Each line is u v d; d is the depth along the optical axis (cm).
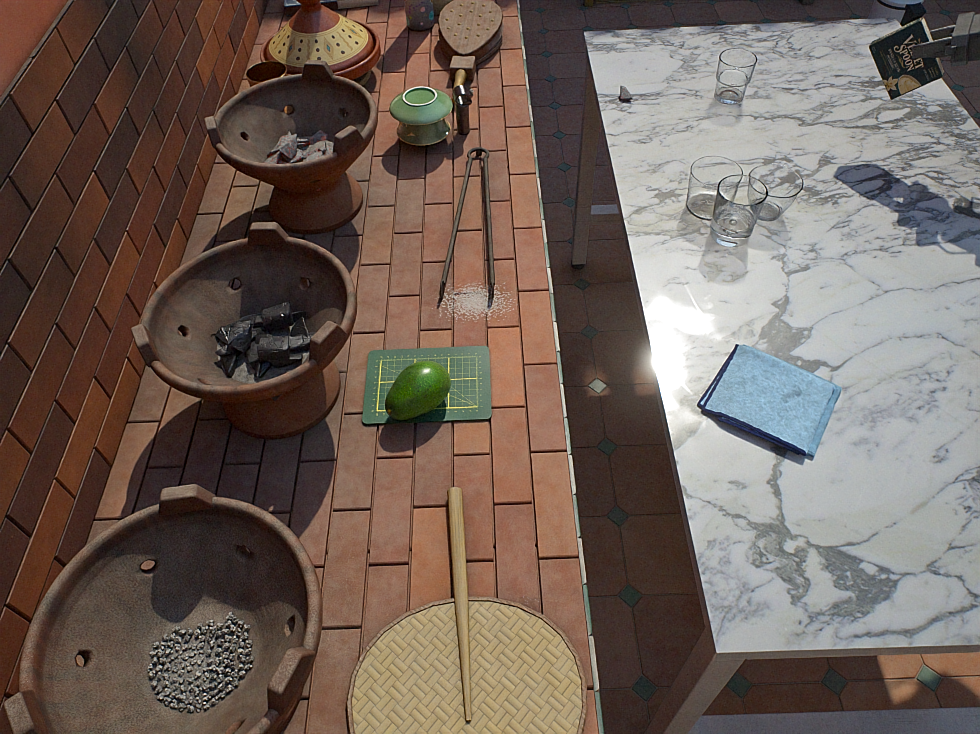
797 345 114.9
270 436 100.4
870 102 155.4
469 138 143.5
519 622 83.2
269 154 124.2
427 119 134.2
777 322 118.0
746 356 112.2
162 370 86.5
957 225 130.7
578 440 193.2
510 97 151.9
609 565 171.5
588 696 78.8
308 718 79.0
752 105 156.3
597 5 341.9
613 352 211.4
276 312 98.0
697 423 106.4
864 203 135.3
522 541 90.3
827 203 135.7
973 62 300.2
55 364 87.0
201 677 72.7
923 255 126.3
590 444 192.3
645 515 179.3
